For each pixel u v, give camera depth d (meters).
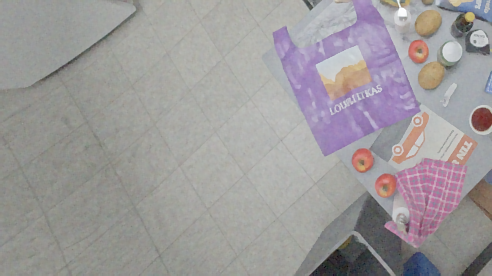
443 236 1.413
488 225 1.426
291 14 1.712
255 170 1.488
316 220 1.429
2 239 1.413
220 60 1.639
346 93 0.884
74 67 1.618
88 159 1.490
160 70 1.617
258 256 1.376
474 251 1.391
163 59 1.634
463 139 0.857
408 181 0.816
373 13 0.917
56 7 1.334
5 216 1.435
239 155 1.507
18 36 1.331
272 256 1.377
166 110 1.559
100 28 1.569
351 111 0.871
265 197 1.453
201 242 1.389
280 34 0.940
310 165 1.504
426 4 0.964
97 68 1.616
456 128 0.865
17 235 1.414
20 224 1.425
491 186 1.077
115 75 1.606
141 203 1.434
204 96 1.584
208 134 1.531
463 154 0.845
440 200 0.800
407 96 0.885
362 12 0.916
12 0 1.215
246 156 1.506
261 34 1.681
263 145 1.524
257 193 1.457
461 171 0.832
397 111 0.875
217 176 1.474
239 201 1.444
